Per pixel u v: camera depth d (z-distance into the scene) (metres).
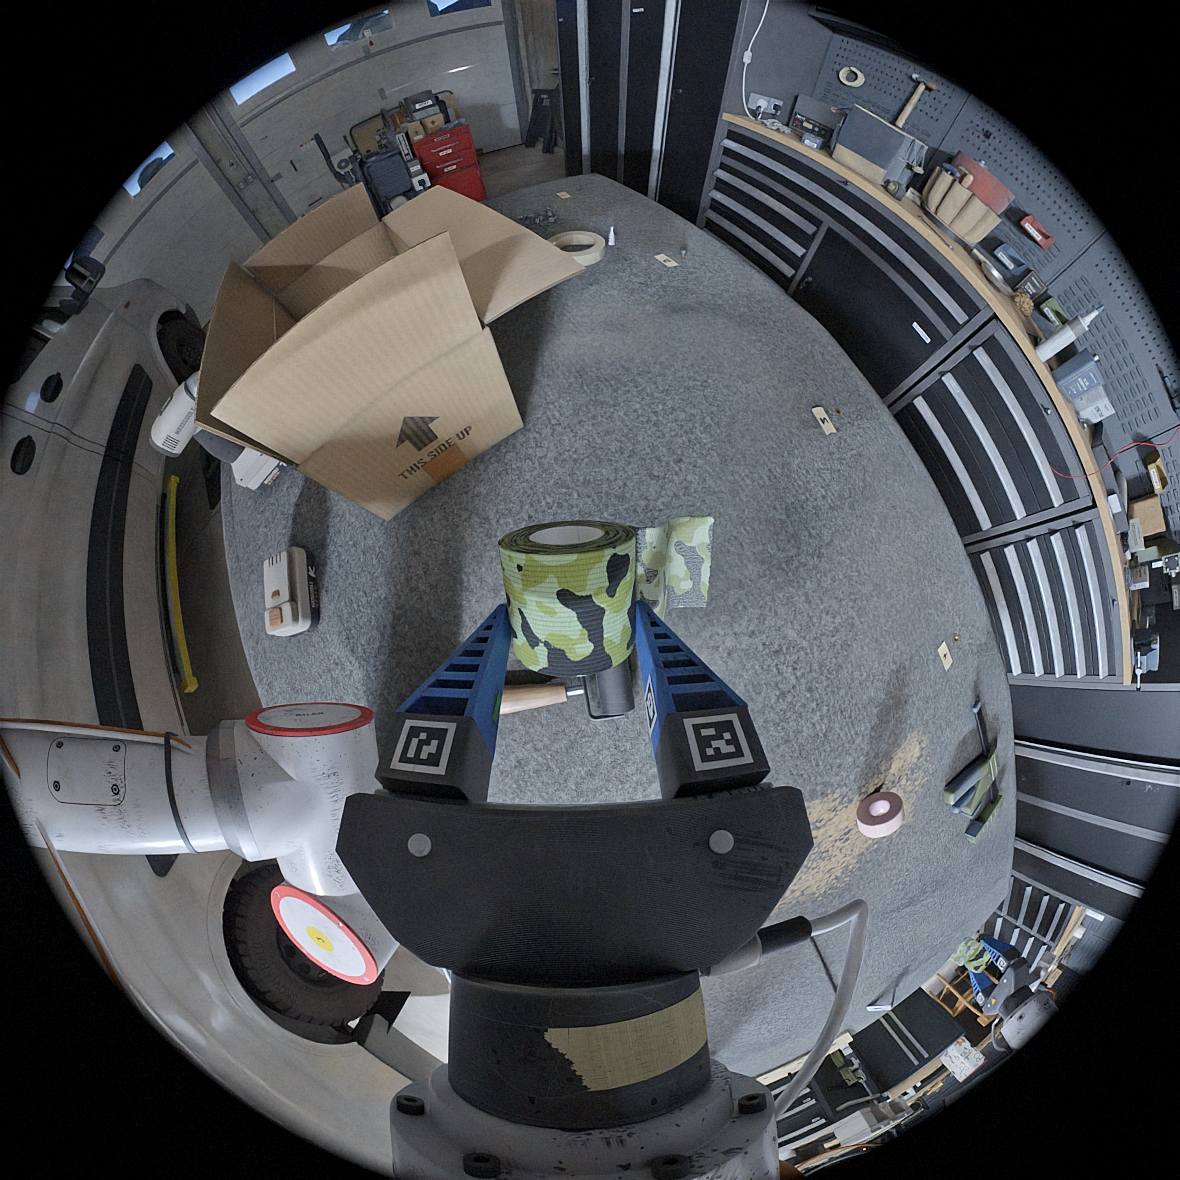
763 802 0.069
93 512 0.382
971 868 0.310
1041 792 0.585
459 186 1.074
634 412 0.416
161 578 0.784
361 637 0.383
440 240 0.140
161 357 0.696
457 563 0.393
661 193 1.127
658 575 0.155
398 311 0.175
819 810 0.351
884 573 0.389
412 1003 0.907
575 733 0.369
